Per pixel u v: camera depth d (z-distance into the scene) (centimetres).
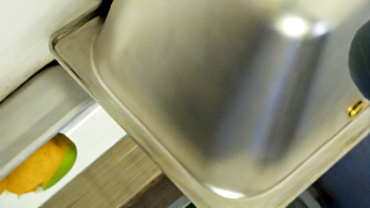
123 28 52.3
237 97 47.8
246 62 46.0
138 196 221.8
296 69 45.4
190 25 47.7
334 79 49.2
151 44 50.9
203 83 49.2
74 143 79.1
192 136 52.1
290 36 43.6
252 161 51.2
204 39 47.4
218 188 53.4
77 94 61.2
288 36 43.6
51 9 53.0
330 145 56.5
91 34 58.1
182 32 48.5
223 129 49.9
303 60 44.9
